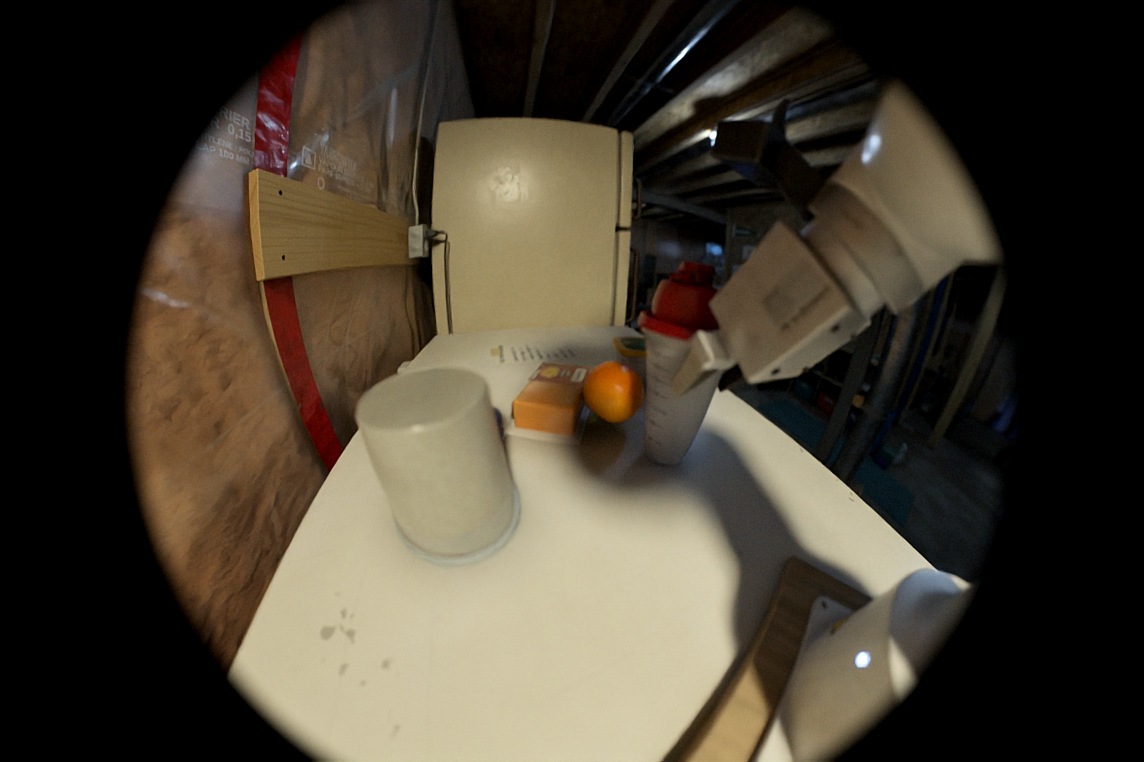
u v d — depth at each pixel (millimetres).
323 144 176
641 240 5736
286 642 54
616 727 61
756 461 261
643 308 4046
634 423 338
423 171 633
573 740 55
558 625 121
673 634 110
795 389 2369
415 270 759
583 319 950
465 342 649
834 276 78
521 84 1082
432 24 259
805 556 138
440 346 621
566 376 365
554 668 94
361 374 458
